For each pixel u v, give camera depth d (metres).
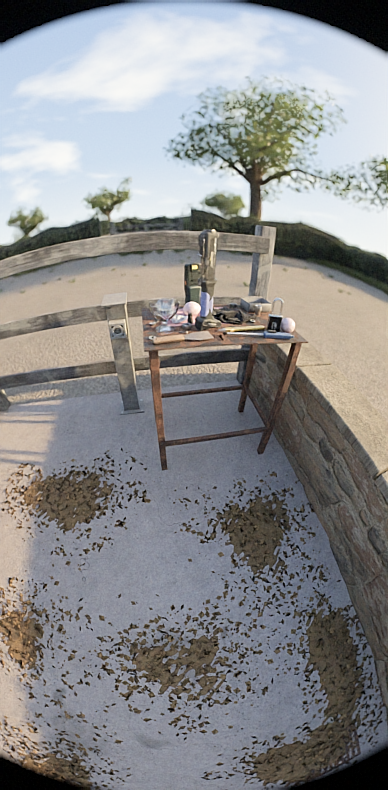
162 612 0.670
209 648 0.553
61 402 1.569
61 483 1.079
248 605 0.683
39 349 2.216
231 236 1.023
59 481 1.095
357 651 0.421
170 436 1.361
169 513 1.007
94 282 4.501
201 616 0.653
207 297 0.750
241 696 0.379
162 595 0.724
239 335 0.801
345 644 0.461
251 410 1.531
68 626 0.574
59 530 0.897
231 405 1.566
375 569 0.553
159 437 1.010
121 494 1.072
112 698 0.359
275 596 0.699
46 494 1.025
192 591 0.739
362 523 0.671
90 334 2.429
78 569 0.773
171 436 1.361
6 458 1.170
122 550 0.862
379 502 0.598
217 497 1.071
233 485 1.120
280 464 1.207
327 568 0.753
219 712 0.328
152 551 0.868
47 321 1.134
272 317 0.786
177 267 5.543
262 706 0.328
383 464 0.608
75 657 0.475
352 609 0.582
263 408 1.507
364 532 0.652
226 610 0.674
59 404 1.553
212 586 0.754
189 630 0.614
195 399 1.608
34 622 0.544
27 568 0.729
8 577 0.672
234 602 0.698
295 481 1.120
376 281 7.688
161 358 1.444
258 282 1.240
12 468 1.123
